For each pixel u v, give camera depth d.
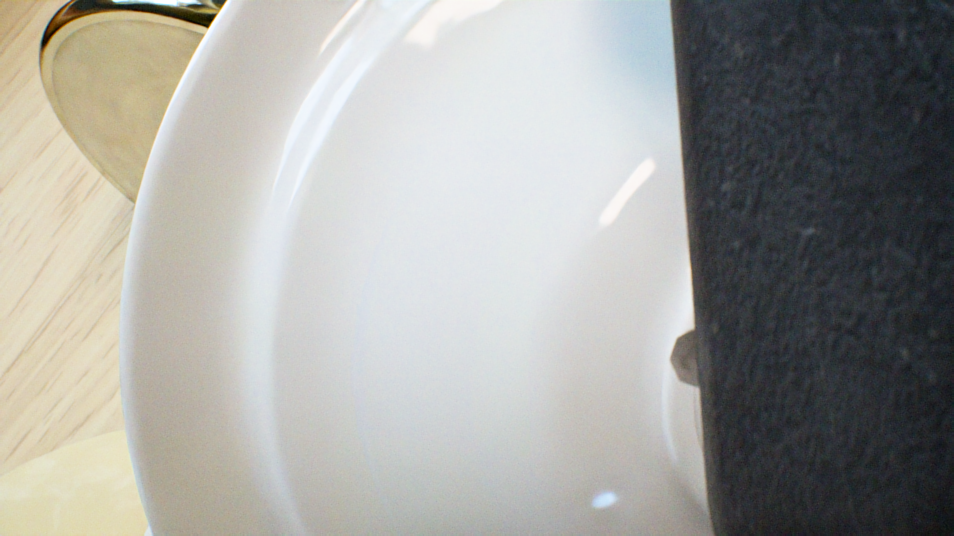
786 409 0.057
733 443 0.060
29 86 0.479
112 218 0.455
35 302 0.445
